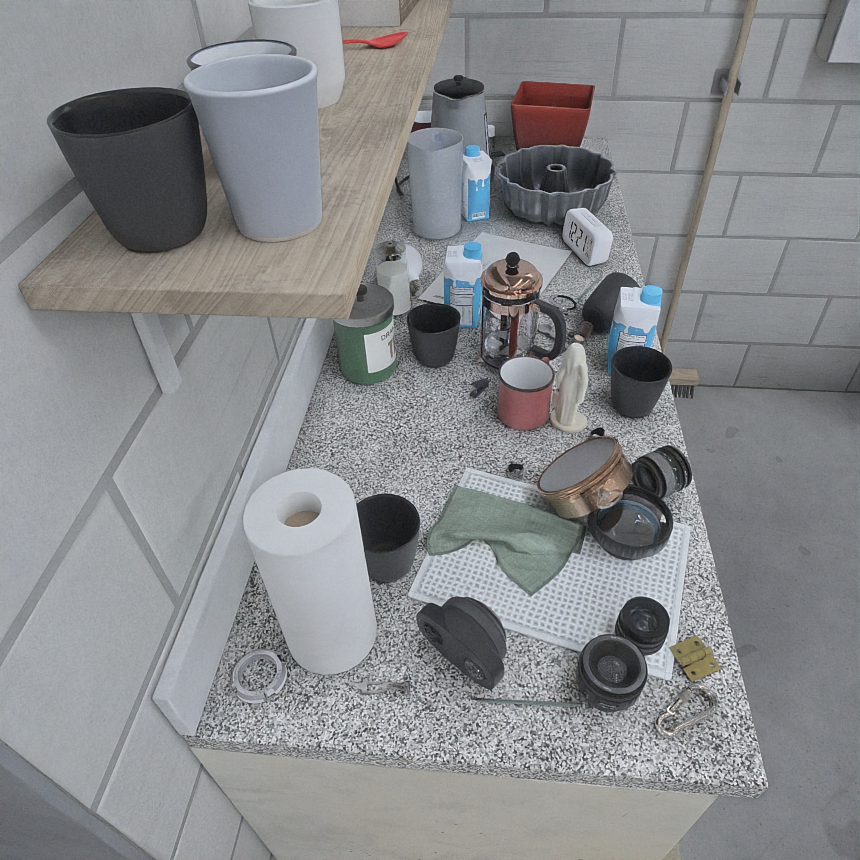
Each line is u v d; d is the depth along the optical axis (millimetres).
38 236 442
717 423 2275
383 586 803
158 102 436
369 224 464
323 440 989
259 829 915
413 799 751
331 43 609
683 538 838
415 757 658
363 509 797
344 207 483
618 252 1369
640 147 1851
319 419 1023
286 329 980
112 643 555
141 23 551
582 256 1339
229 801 837
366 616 696
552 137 1595
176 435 654
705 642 738
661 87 1737
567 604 775
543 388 936
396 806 776
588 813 727
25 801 476
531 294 981
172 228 427
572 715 683
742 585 1809
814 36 1619
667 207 1965
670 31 1645
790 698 1578
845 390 2372
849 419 2272
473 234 1442
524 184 1575
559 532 842
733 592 1794
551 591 788
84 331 497
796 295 2127
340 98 664
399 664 729
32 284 418
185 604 690
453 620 679
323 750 667
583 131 1567
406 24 883
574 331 1172
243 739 675
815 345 2252
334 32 607
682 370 2345
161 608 640
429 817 794
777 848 1352
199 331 697
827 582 1807
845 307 2137
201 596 696
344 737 673
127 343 557
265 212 429
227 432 781
